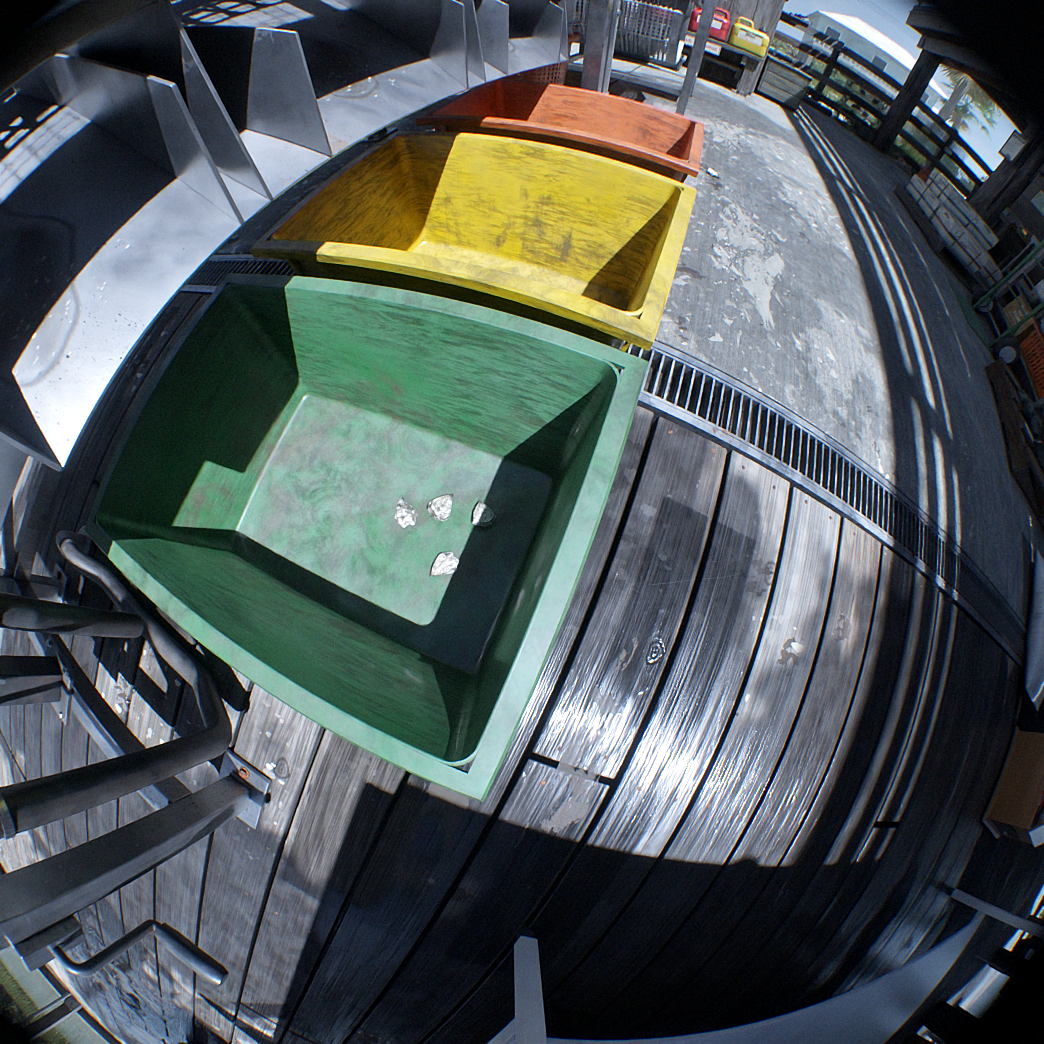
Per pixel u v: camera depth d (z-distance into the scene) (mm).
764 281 665
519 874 448
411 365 434
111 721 373
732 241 697
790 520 547
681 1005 332
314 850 459
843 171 952
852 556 528
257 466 570
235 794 433
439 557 536
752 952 356
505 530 554
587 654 520
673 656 518
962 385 618
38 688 296
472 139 426
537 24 330
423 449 583
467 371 407
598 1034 324
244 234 770
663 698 501
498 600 534
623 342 379
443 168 499
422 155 478
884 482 556
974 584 496
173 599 280
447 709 355
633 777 478
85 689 380
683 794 466
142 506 373
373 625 531
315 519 567
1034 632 365
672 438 582
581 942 407
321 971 386
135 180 138
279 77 138
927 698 448
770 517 550
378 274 407
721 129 919
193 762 329
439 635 526
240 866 444
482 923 426
